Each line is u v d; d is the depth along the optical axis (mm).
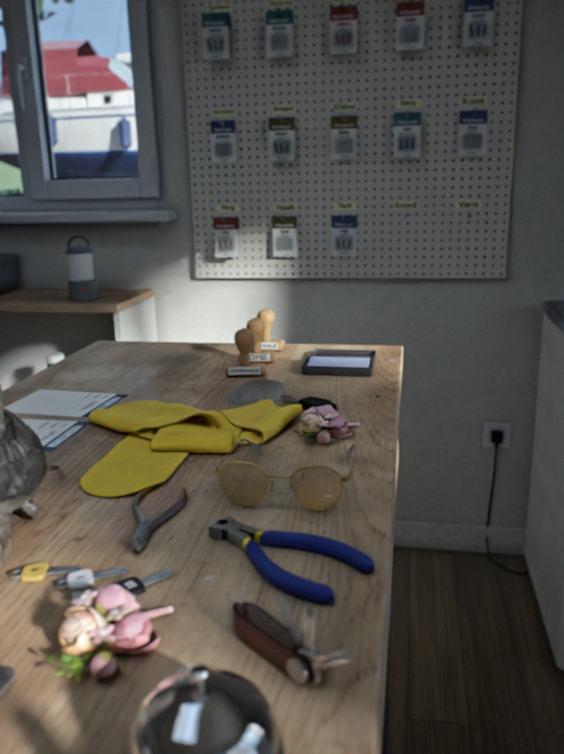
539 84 1945
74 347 2409
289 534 594
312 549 586
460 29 1922
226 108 2089
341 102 2027
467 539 2344
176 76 2114
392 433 855
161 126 2207
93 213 2174
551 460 1863
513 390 2189
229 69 2058
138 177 2278
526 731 1594
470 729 1604
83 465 782
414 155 1992
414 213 2075
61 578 554
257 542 602
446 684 1746
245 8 2005
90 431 887
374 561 573
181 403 990
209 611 512
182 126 2151
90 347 1337
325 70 2012
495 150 1989
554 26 1901
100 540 617
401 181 2057
